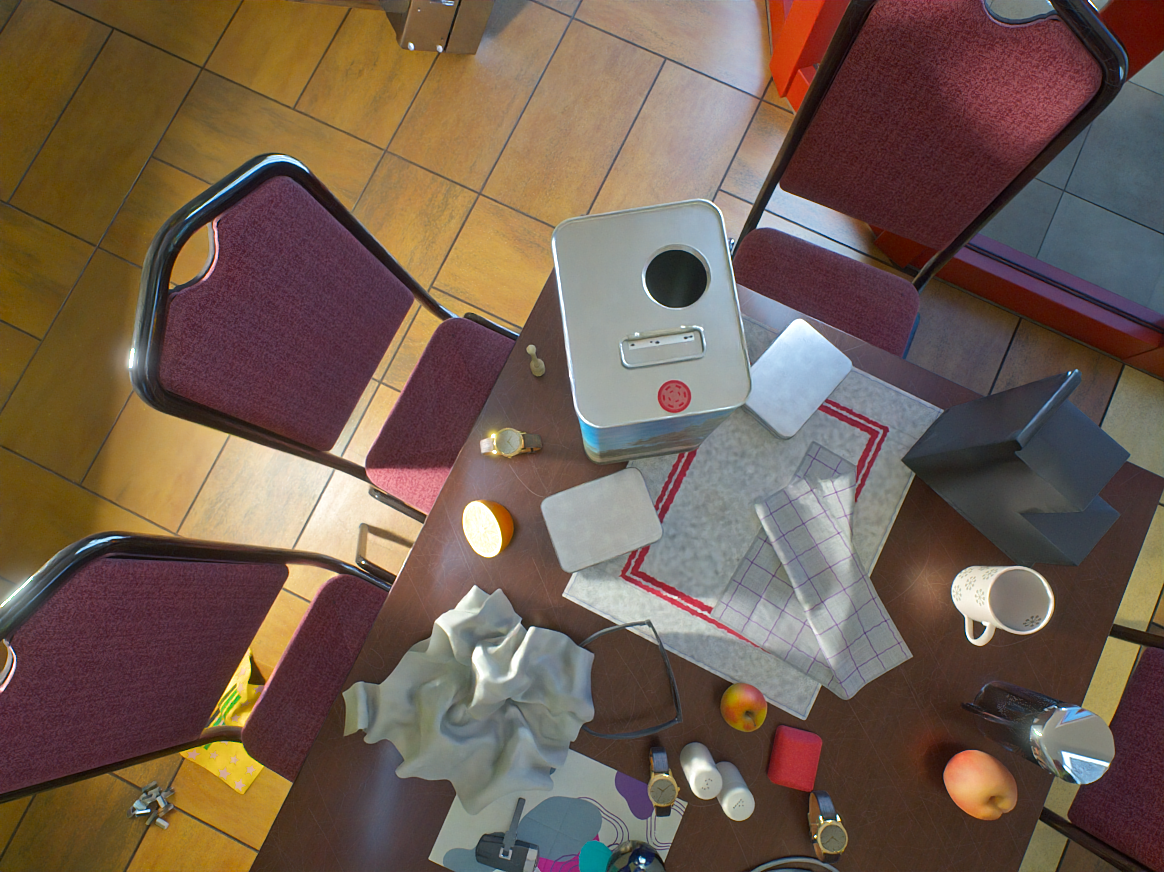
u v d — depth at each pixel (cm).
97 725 84.9
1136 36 92.2
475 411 116.6
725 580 85.6
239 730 116.4
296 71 176.2
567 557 83.2
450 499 87.5
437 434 116.2
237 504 162.7
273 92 175.5
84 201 172.3
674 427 65.0
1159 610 158.3
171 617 88.5
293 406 98.1
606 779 83.2
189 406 83.5
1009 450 66.3
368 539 161.5
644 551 86.1
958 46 83.8
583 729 81.7
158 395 78.7
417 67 176.1
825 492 86.5
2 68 176.9
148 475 163.7
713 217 61.0
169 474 163.7
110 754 89.4
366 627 112.7
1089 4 76.6
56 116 175.1
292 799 83.2
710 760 77.8
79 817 154.4
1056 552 75.6
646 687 84.5
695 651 84.6
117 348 167.6
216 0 178.8
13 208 172.2
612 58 176.0
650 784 77.3
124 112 175.1
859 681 84.0
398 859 82.3
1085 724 70.9
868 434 87.7
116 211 171.9
